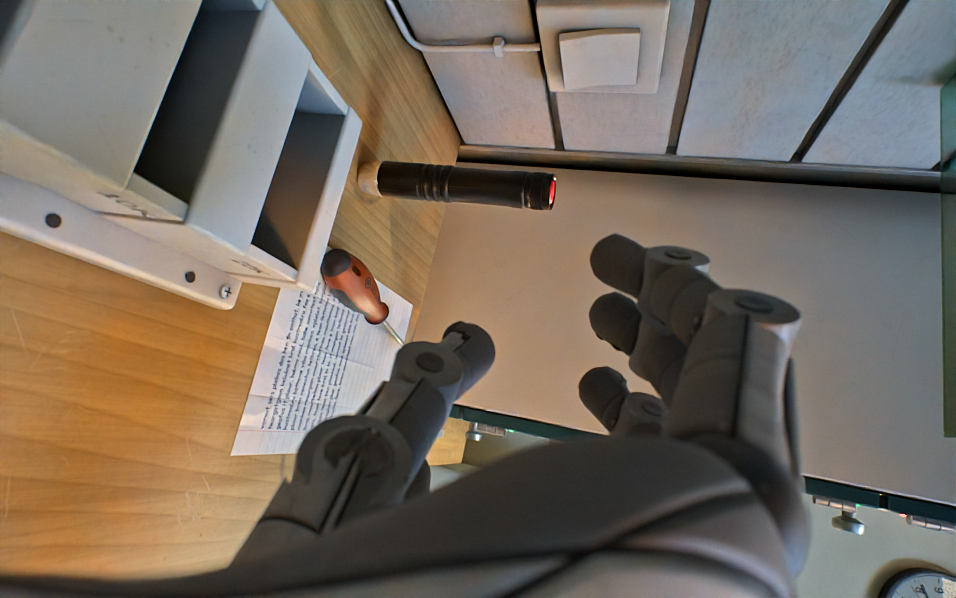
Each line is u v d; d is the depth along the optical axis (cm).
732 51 33.2
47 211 15.4
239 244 17.9
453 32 36.7
